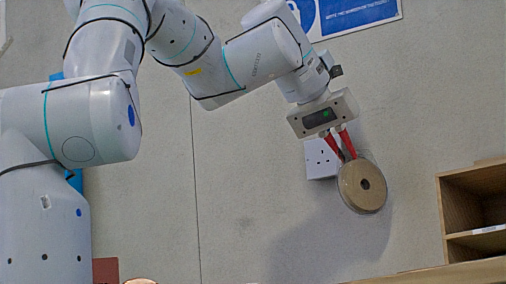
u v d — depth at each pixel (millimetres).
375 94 2409
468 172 2016
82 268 1452
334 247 2389
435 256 2268
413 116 2353
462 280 1538
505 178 2083
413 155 2336
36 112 1474
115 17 1621
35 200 1443
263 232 2485
